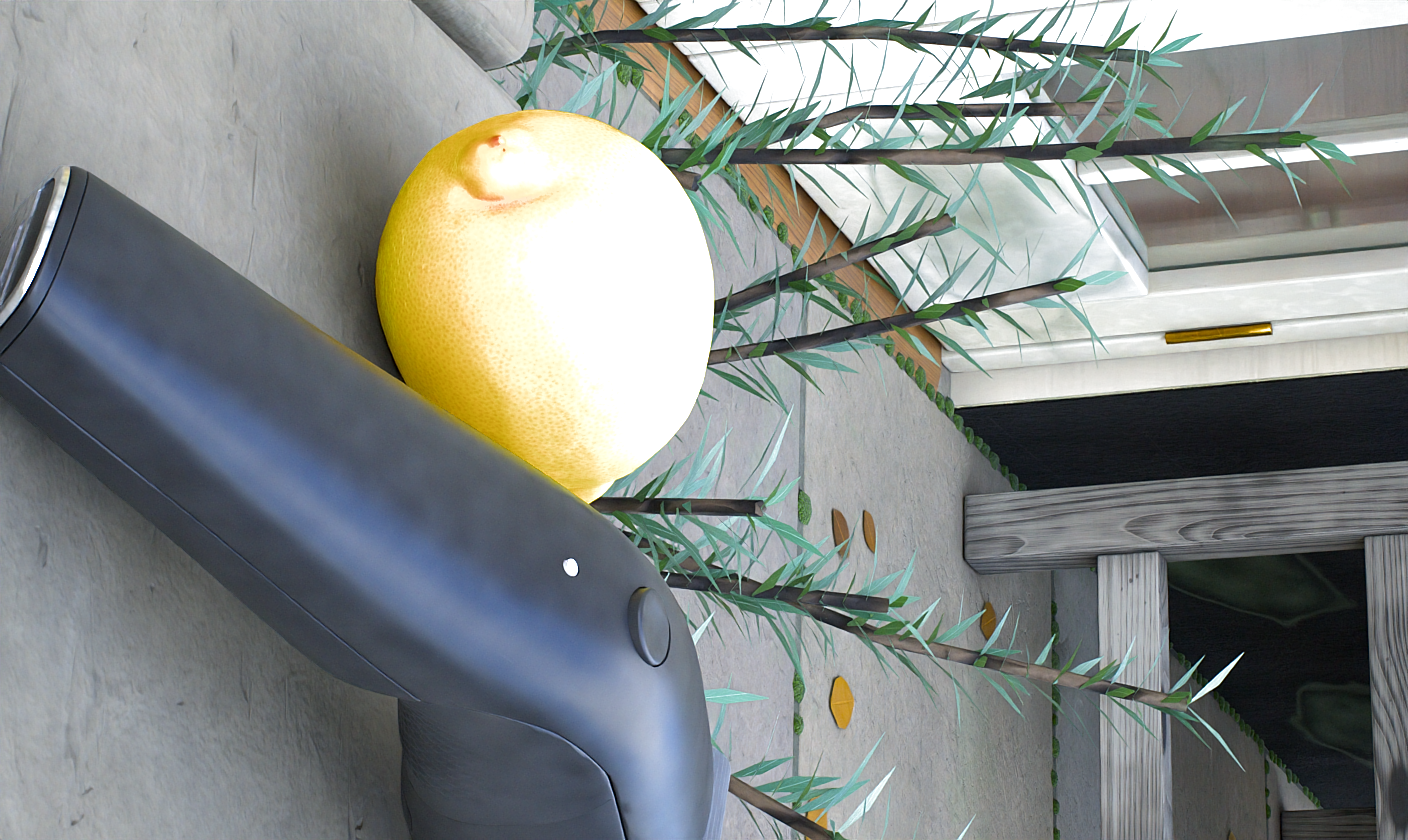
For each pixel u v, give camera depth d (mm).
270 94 475
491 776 436
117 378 383
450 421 424
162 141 443
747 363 2390
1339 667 3739
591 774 435
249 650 452
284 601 410
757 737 2330
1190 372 2834
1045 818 3066
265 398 396
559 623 423
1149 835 2746
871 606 858
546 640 421
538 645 420
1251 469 3038
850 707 2533
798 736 2419
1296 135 794
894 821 2618
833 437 2566
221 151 459
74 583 411
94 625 414
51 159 416
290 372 401
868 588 864
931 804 2720
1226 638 3628
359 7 506
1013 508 2880
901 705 2667
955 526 2873
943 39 960
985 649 879
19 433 402
